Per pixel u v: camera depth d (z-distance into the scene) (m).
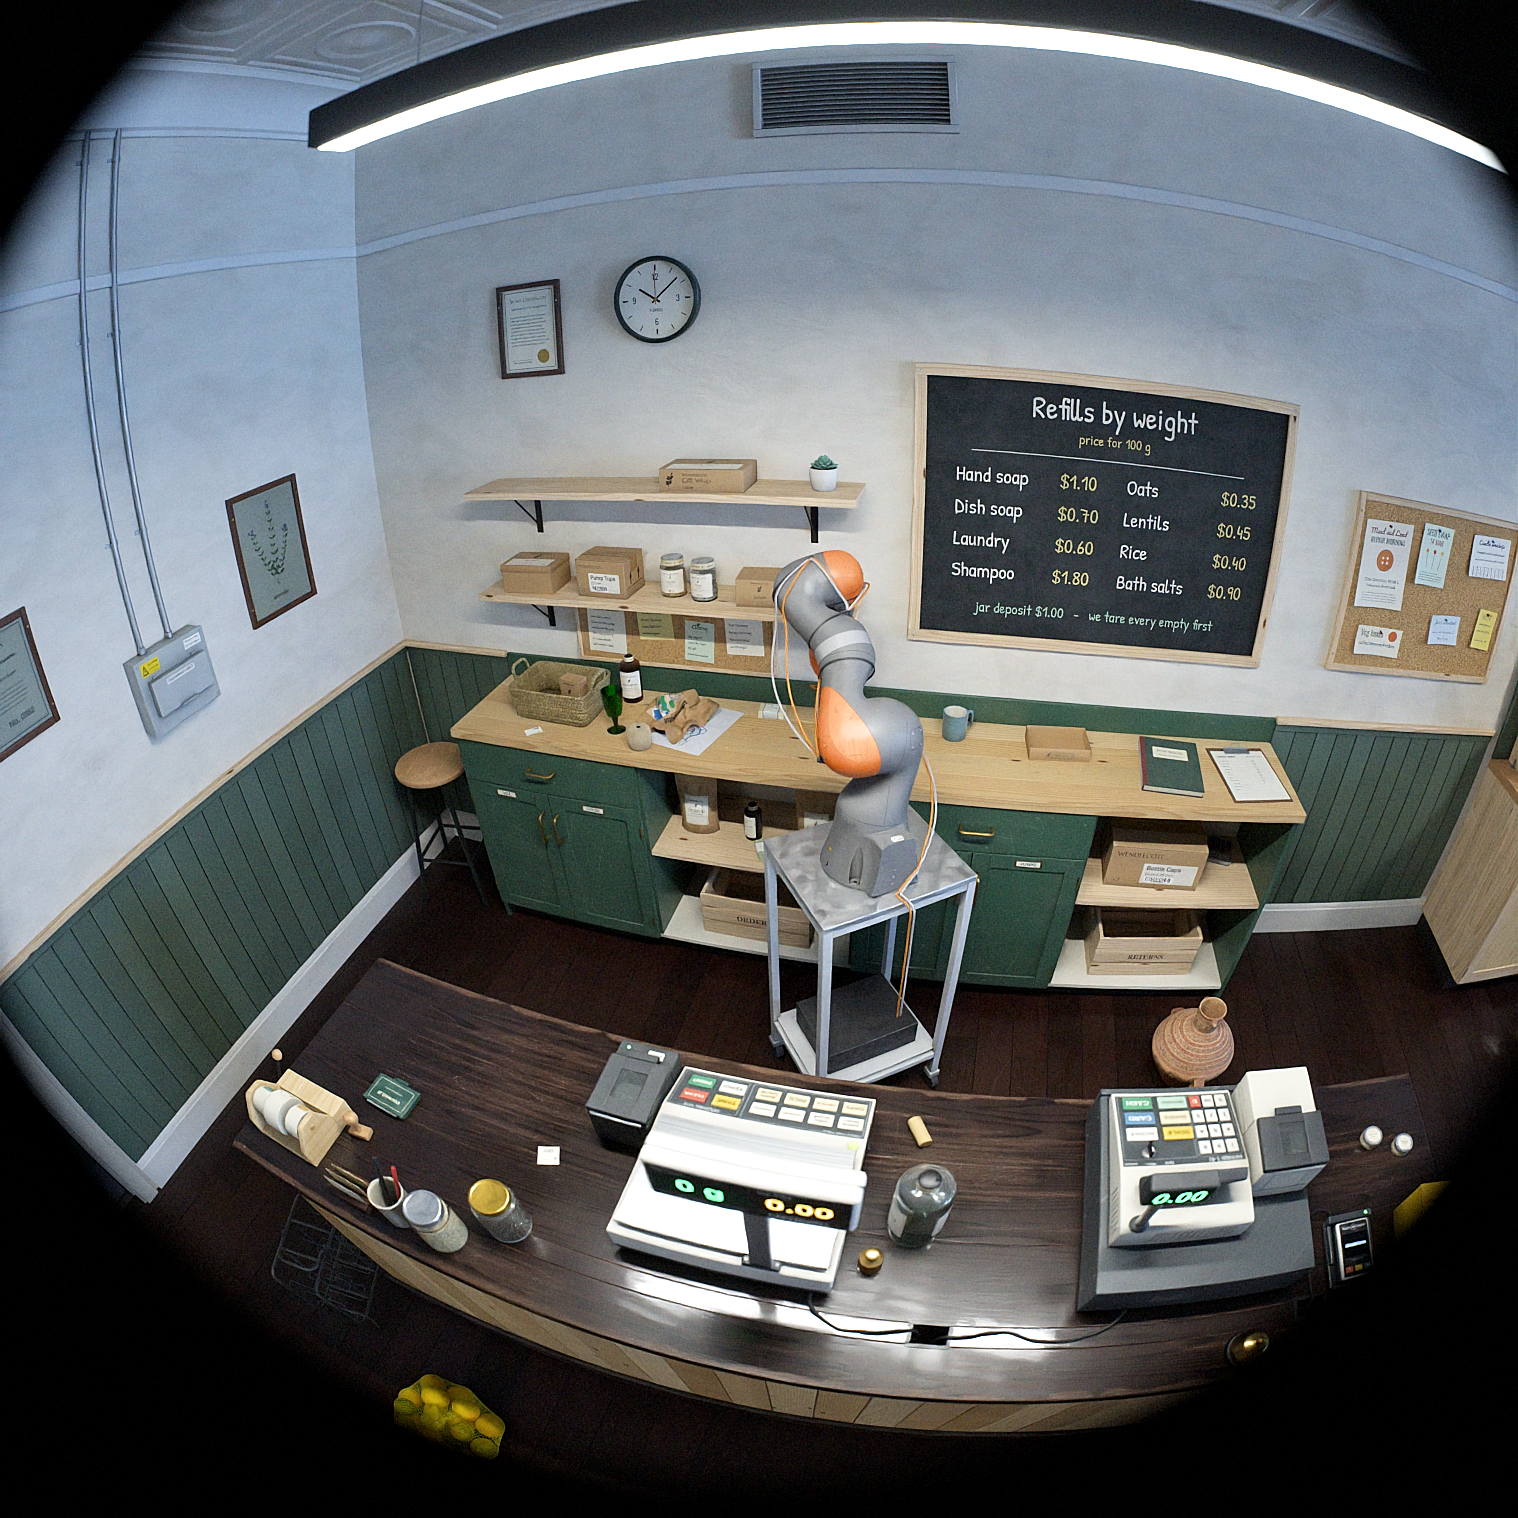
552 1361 1.273
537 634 2.865
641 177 2.089
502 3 1.564
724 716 2.640
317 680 2.548
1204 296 1.834
